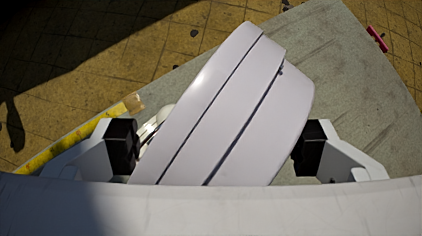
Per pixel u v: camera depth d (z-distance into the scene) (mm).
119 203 70
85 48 1278
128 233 62
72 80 1234
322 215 66
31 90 1214
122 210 68
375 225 61
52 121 1181
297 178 406
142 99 427
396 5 1465
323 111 434
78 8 1339
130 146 114
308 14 481
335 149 102
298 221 65
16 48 1271
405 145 426
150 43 1295
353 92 446
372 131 430
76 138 406
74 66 1252
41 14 1328
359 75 455
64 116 1189
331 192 72
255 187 76
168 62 1273
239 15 1355
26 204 67
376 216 64
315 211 67
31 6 1344
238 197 72
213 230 64
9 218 62
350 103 440
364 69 459
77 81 1234
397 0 1481
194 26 1327
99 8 1340
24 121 1173
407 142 428
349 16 487
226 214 67
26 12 1333
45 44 1279
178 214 67
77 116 1192
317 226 63
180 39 1306
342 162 100
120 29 1310
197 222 66
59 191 72
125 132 112
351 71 456
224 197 72
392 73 461
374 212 65
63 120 1184
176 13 1343
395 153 422
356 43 472
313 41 466
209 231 63
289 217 66
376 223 62
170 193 74
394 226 60
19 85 1218
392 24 1415
